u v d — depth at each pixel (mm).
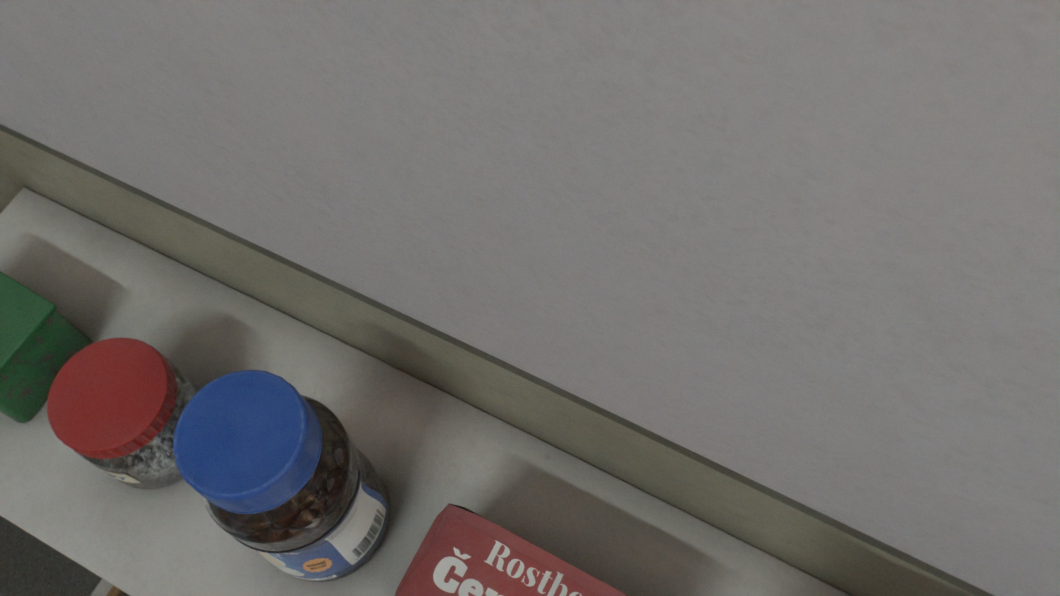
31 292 631
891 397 342
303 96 374
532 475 610
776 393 386
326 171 425
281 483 454
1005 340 280
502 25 272
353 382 649
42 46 471
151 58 417
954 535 417
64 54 465
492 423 628
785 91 238
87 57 453
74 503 629
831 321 318
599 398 497
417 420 633
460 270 444
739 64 238
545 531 594
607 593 500
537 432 612
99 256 711
